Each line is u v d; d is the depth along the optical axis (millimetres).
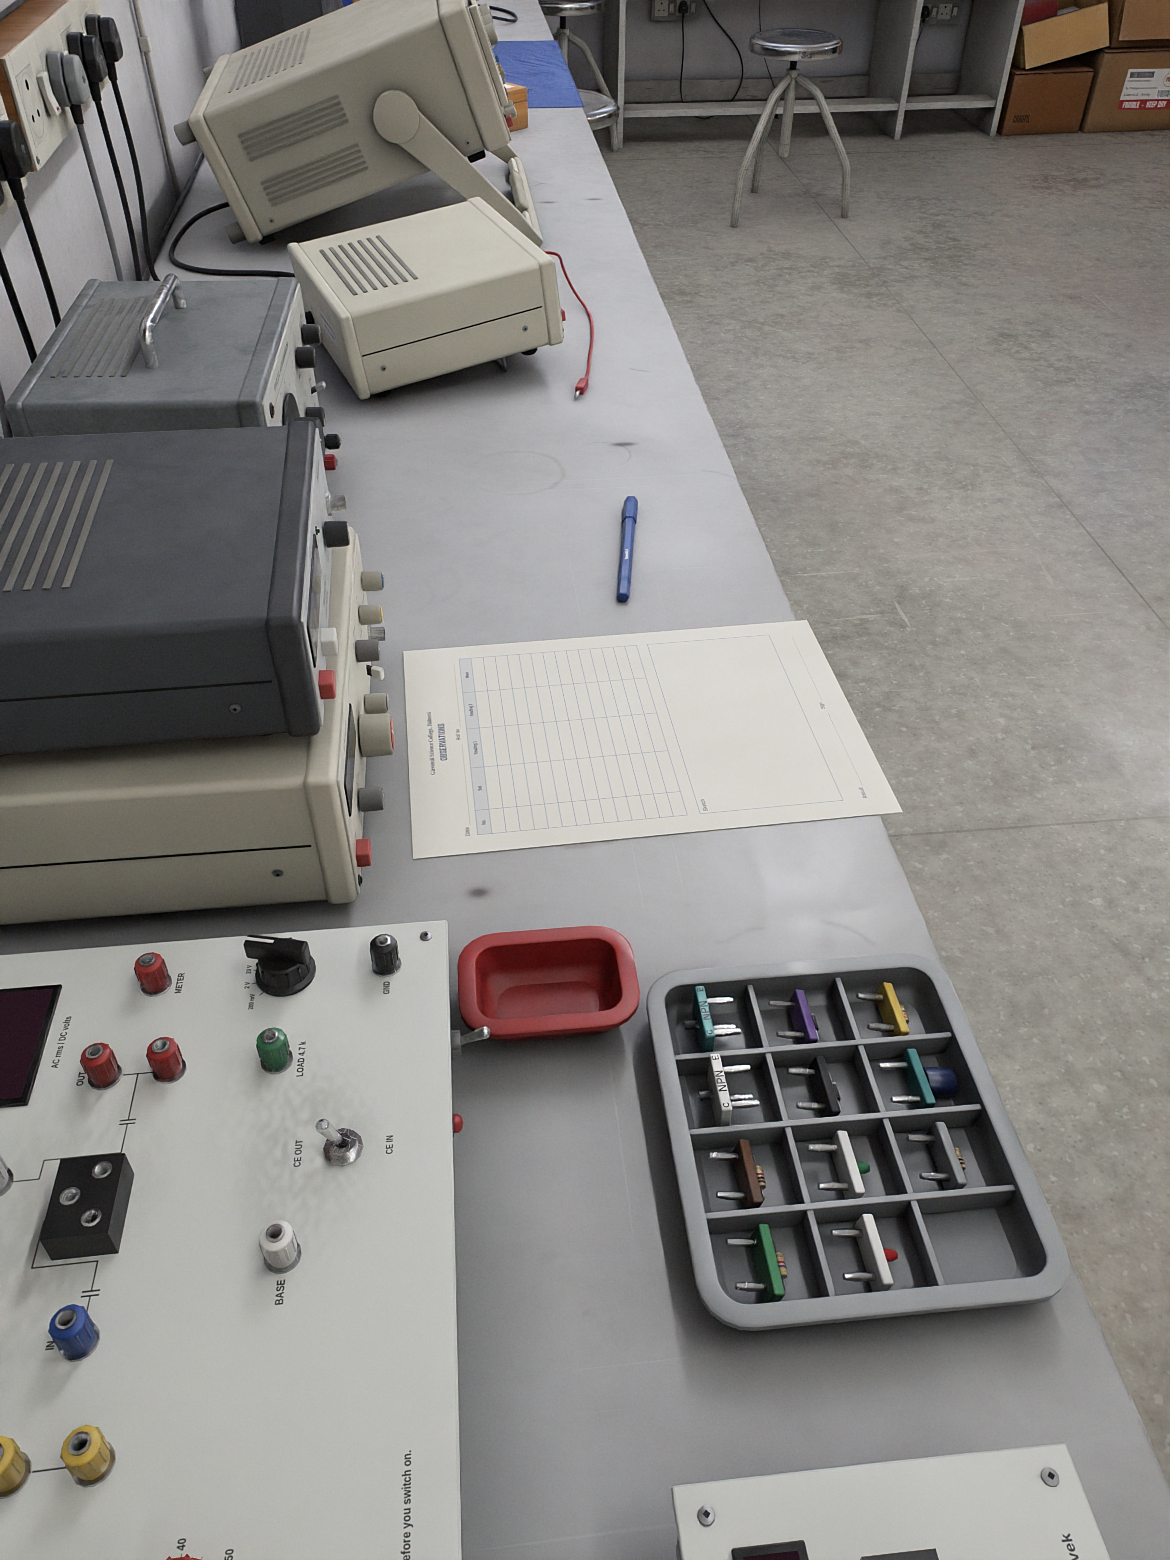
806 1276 507
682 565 940
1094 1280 1262
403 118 1381
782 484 2574
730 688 819
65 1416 402
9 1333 422
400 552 952
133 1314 426
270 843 619
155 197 1565
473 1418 467
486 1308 499
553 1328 493
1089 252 3685
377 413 1142
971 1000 1534
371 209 1609
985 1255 515
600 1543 436
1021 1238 517
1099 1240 1295
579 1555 433
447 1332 422
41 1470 390
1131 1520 444
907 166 4384
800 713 798
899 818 1789
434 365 1151
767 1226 510
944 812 1799
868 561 2339
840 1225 524
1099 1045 1484
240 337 867
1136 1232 1302
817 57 3586
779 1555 384
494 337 1158
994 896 1671
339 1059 507
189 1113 487
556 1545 436
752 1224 517
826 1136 553
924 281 3501
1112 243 3746
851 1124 548
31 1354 416
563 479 1045
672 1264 513
